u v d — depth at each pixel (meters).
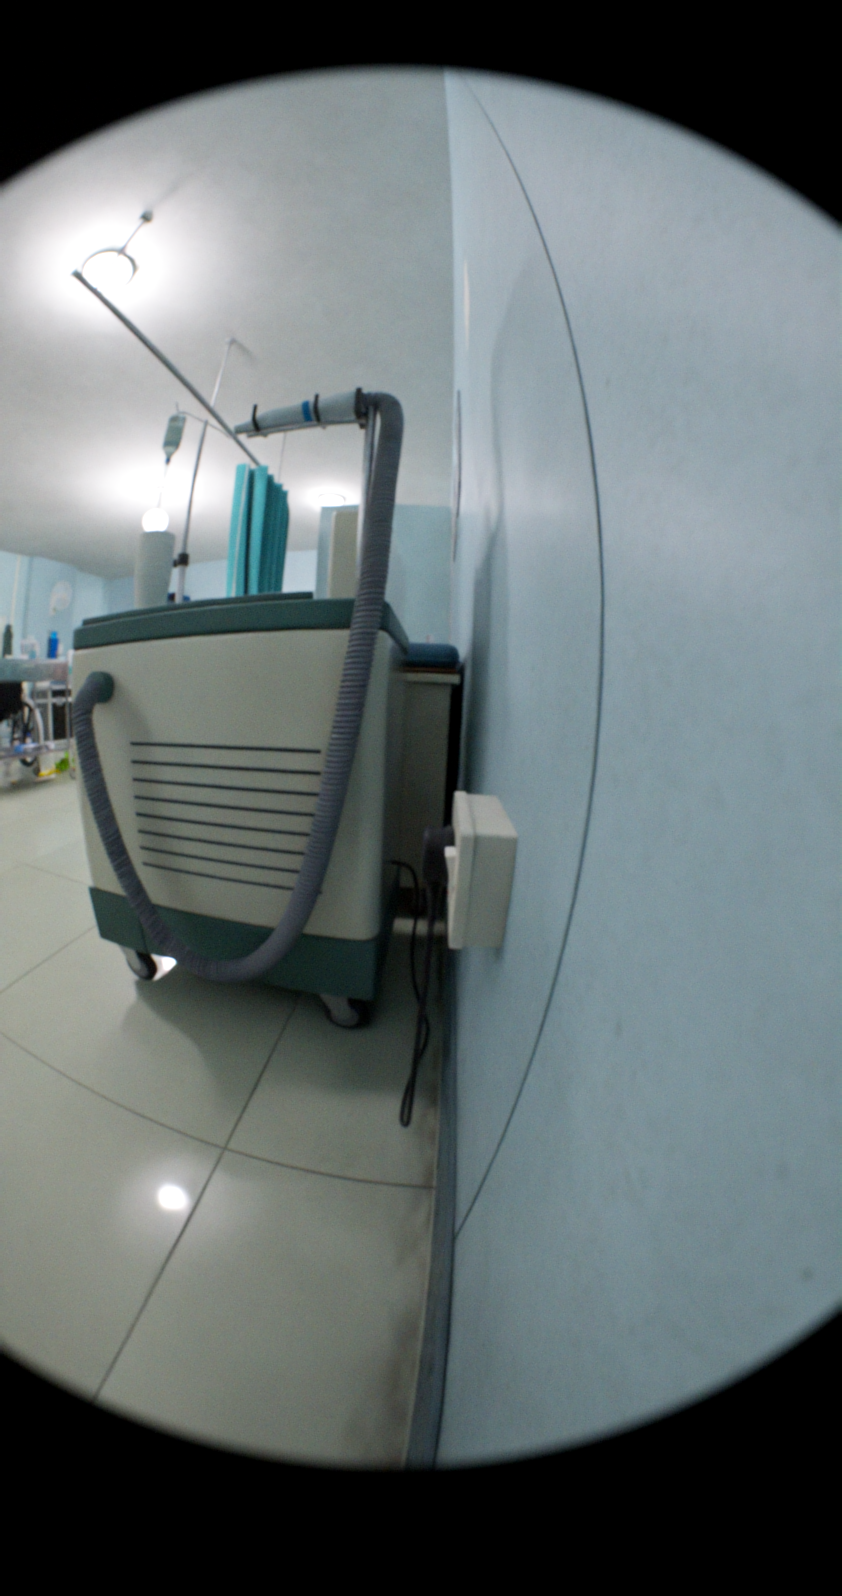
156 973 0.688
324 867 0.522
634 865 0.092
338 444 2.682
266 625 0.510
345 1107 0.471
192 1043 0.555
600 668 0.122
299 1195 0.317
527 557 0.229
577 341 0.092
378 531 0.453
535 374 0.156
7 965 0.595
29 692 4.281
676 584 0.072
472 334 0.485
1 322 0.571
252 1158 0.362
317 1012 0.682
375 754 0.530
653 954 0.075
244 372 1.696
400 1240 0.263
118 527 3.738
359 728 0.498
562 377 0.117
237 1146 0.376
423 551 2.780
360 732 0.519
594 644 0.125
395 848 0.769
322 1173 0.356
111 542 4.133
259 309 1.180
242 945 0.603
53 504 2.772
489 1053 0.240
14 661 1.807
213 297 1.024
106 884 0.618
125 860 0.530
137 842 0.591
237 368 1.646
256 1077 0.509
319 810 0.505
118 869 0.522
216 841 0.568
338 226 0.692
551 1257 0.062
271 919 0.581
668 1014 0.063
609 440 0.092
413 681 0.929
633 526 0.088
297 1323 0.143
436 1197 0.307
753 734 0.050
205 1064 0.515
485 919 0.255
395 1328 0.146
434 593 2.834
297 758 0.534
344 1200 0.317
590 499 0.115
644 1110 0.059
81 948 0.738
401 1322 0.154
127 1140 0.334
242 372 1.693
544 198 0.056
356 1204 0.312
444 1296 0.138
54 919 0.821
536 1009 0.155
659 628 0.081
